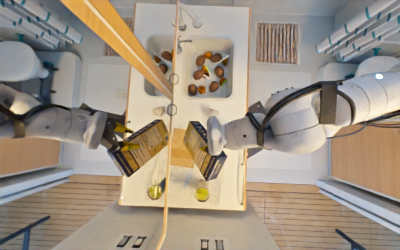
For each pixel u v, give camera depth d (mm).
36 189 115
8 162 98
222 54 1049
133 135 263
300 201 1706
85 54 155
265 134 295
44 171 120
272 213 1699
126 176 245
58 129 130
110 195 206
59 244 136
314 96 227
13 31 98
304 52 1815
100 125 181
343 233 1607
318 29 1833
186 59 944
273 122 249
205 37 933
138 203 294
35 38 110
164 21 407
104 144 189
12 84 99
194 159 566
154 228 397
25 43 105
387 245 1675
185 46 930
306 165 1729
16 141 102
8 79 96
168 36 450
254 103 1764
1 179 95
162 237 491
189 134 599
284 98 226
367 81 232
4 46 94
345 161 1496
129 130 249
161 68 398
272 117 248
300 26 1836
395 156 1102
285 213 1699
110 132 200
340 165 1550
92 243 176
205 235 697
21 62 103
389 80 226
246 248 628
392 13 1039
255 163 1732
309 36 1828
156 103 372
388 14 1064
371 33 1227
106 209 199
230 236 697
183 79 917
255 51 1817
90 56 161
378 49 1366
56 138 129
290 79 1793
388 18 1058
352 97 224
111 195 208
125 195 245
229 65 1005
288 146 237
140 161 295
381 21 1104
